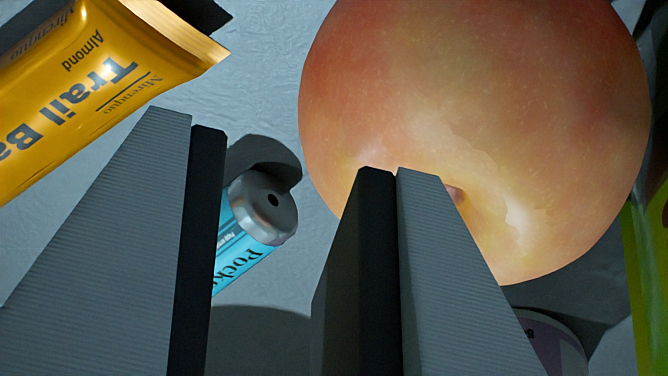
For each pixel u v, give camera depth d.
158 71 0.469
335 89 0.421
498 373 0.082
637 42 0.478
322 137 0.425
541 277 0.548
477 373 0.082
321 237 0.535
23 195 0.522
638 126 0.424
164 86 0.474
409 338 0.085
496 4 0.413
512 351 0.084
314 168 0.432
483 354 0.083
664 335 0.428
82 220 0.084
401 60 0.410
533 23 0.412
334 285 0.096
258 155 0.511
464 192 0.425
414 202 0.094
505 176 0.407
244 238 0.504
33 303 0.077
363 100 0.416
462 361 0.082
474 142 0.406
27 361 0.073
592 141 0.412
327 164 0.425
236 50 0.484
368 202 0.094
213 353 0.572
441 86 0.406
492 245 0.421
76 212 0.084
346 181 0.422
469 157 0.407
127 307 0.079
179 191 0.089
